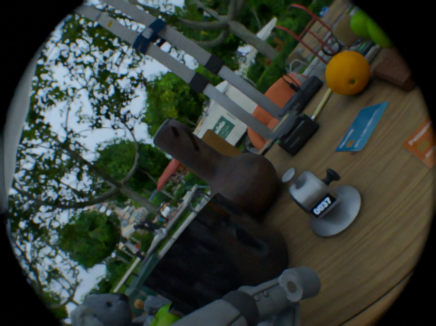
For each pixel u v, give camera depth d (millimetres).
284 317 99
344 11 2442
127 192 8476
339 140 284
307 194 186
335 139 296
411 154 155
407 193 140
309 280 111
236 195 322
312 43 2695
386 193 160
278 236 252
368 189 182
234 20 5990
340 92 310
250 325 84
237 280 186
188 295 178
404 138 172
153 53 640
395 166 166
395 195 150
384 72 238
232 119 3189
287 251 235
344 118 308
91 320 296
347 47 515
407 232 122
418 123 161
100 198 7799
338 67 285
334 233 184
